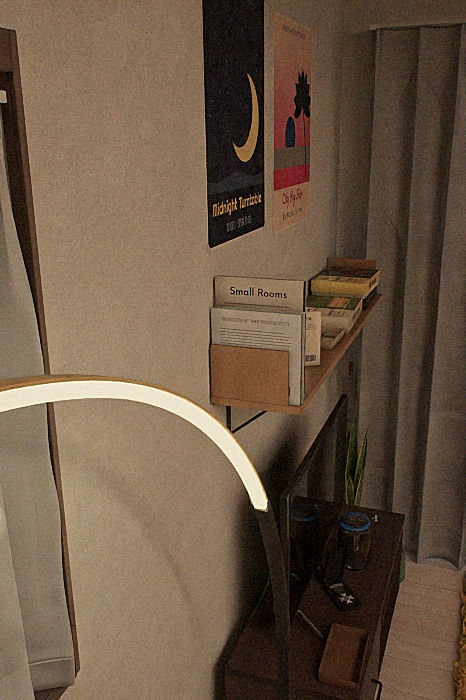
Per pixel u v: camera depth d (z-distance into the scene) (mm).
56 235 1006
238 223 1714
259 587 2210
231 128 1611
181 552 1568
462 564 2855
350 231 2785
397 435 2770
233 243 1697
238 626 2035
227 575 1894
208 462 1676
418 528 2865
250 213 1791
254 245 1848
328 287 2395
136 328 1264
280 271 2101
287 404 1571
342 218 2781
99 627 1238
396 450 2788
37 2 917
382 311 2720
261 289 1553
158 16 1232
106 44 1083
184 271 1440
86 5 1023
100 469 1189
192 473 1585
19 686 954
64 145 1004
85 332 1103
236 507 1913
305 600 2050
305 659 1821
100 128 1089
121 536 1285
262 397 1589
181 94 1349
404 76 2445
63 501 1071
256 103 1756
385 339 2751
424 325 2686
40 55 933
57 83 974
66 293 1043
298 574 1876
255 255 1864
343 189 2747
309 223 2377
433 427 2731
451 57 2370
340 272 2538
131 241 1216
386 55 2434
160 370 1376
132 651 1375
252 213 1805
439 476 2815
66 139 1007
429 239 2589
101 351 1155
